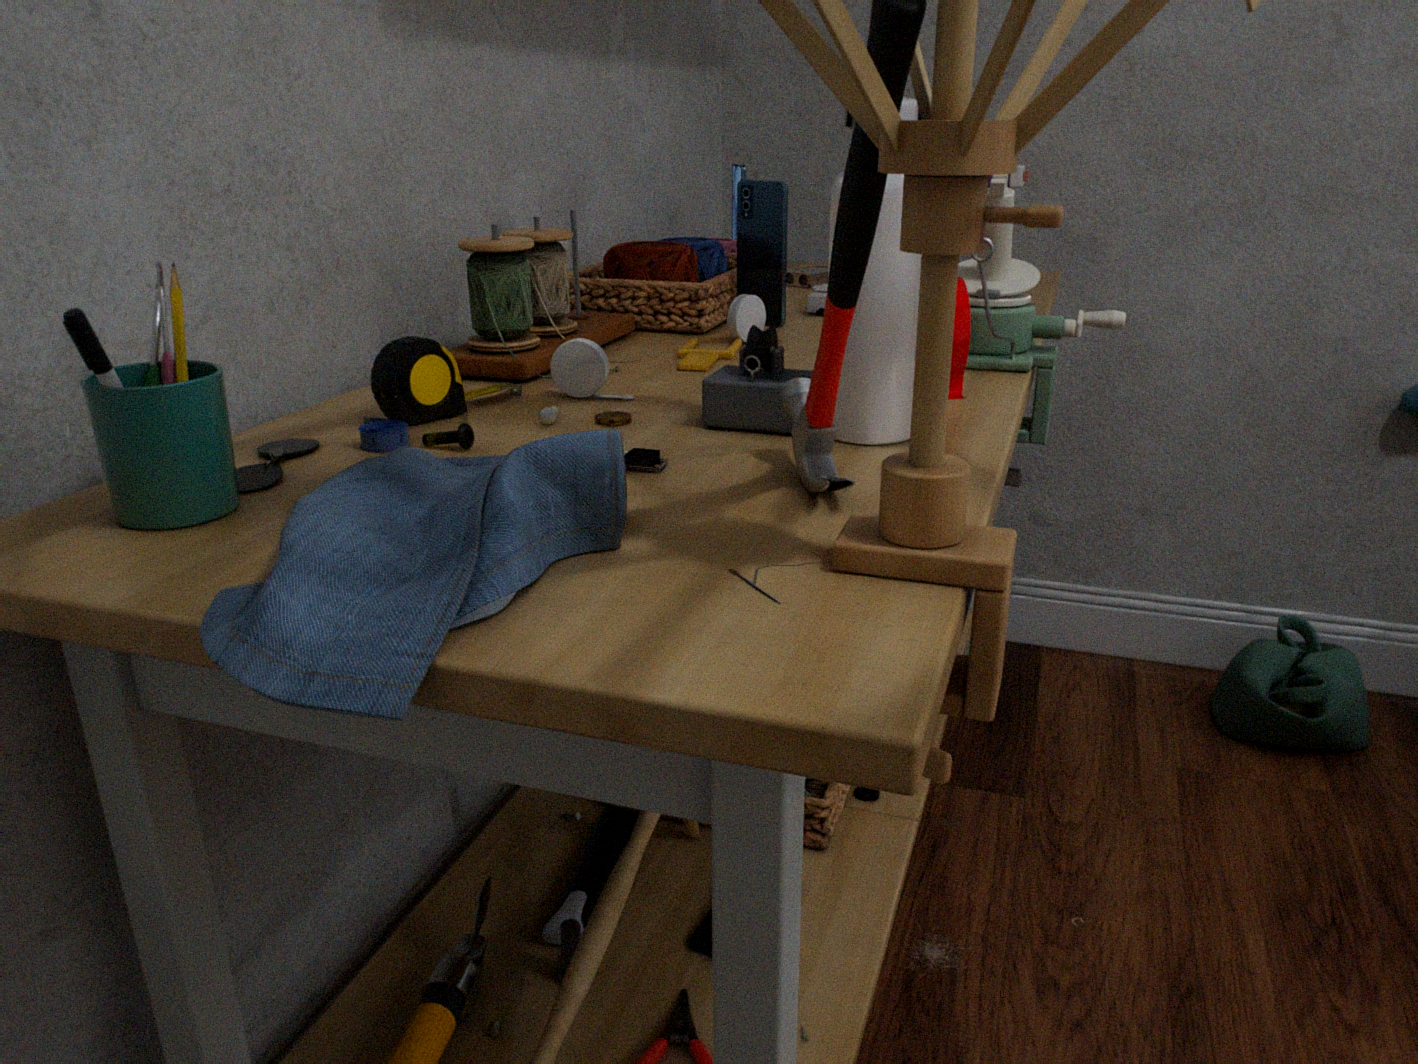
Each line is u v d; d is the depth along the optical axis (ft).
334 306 3.373
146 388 2.097
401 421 2.801
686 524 2.231
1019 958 4.433
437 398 2.961
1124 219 6.053
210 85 2.810
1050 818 5.312
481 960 3.490
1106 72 5.833
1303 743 5.757
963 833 5.204
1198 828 5.233
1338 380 5.991
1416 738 5.976
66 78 2.421
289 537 1.819
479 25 3.961
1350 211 5.698
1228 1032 4.072
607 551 2.095
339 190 3.333
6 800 2.483
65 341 2.493
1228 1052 3.985
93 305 2.553
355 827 3.792
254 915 3.340
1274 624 6.522
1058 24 1.828
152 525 2.200
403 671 1.667
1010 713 6.242
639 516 2.277
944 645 1.722
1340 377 5.983
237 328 2.996
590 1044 3.331
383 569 1.886
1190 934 4.558
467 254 4.058
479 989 3.501
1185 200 5.925
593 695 1.600
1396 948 4.477
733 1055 2.163
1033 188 6.147
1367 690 6.473
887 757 1.476
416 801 4.152
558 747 2.082
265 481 2.469
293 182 3.139
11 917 2.530
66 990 2.702
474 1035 3.366
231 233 2.936
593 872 3.943
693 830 4.214
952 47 1.683
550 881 4.041
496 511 1.884
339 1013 3.451
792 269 5.375
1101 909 4.703
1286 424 6.153
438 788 4.296
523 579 1.867
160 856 2.546
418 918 3.857
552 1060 3.092
